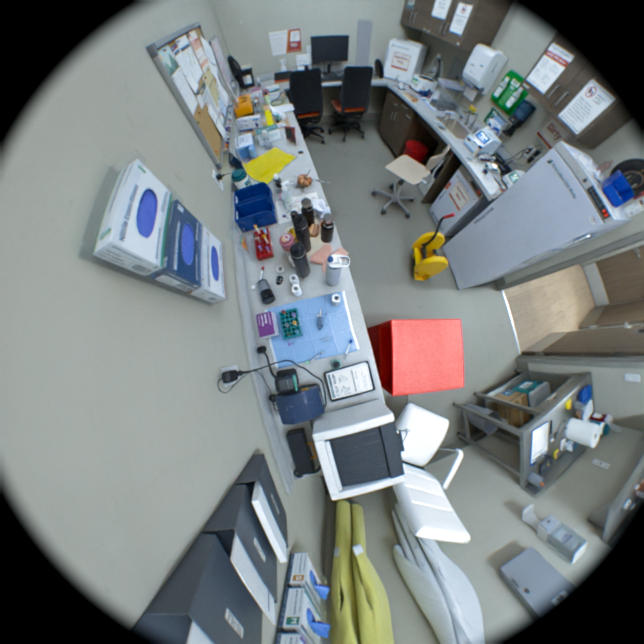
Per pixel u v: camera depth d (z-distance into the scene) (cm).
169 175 39.0
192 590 10.1
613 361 60.6
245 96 110.5
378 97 193.8
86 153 14.0
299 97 146.8
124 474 15.3
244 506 32.0
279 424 81.9
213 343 54.2
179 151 43.0
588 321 156.7
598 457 46.6
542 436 72.3
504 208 96.8
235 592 15.4
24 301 8.2
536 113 63.3
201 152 58.6
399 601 37.3
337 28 95.1
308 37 102.9
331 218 79.3
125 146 22.0
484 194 115.2
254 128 117.2
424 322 100.6
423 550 57.4
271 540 31.5
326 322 89.8
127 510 12.8
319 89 141.6
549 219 67.3
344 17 82.8
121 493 13.4
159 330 32.8
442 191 160.6
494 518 60.5
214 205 70.2
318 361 86.9
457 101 122.4
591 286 176.3
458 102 122.1
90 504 8.9
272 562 28.6
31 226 8.4
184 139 45.2
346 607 34.2
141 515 14.2
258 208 96.8
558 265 99.5
